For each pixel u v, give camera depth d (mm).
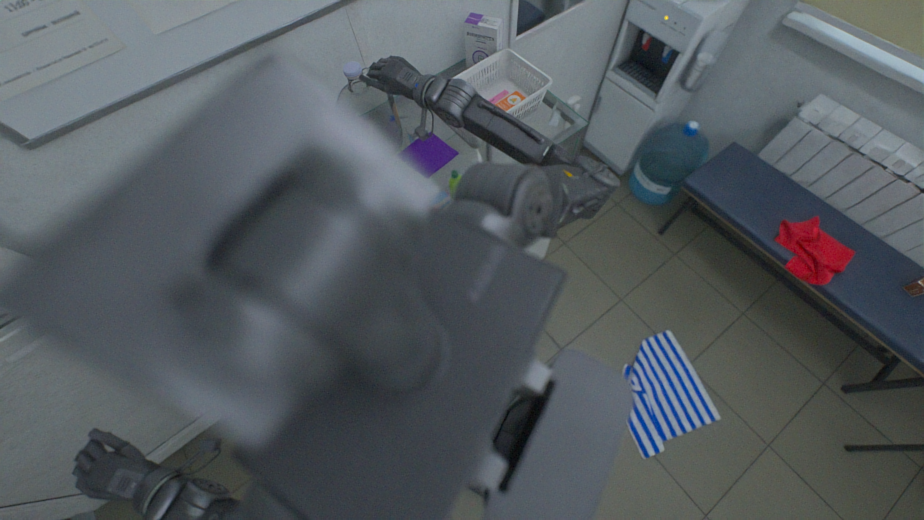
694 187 1592
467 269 337
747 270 1867
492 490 305
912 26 1178
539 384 340
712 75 1781
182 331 117
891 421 1544
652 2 1417
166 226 119
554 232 493
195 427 1574
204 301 107
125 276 113
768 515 1424
